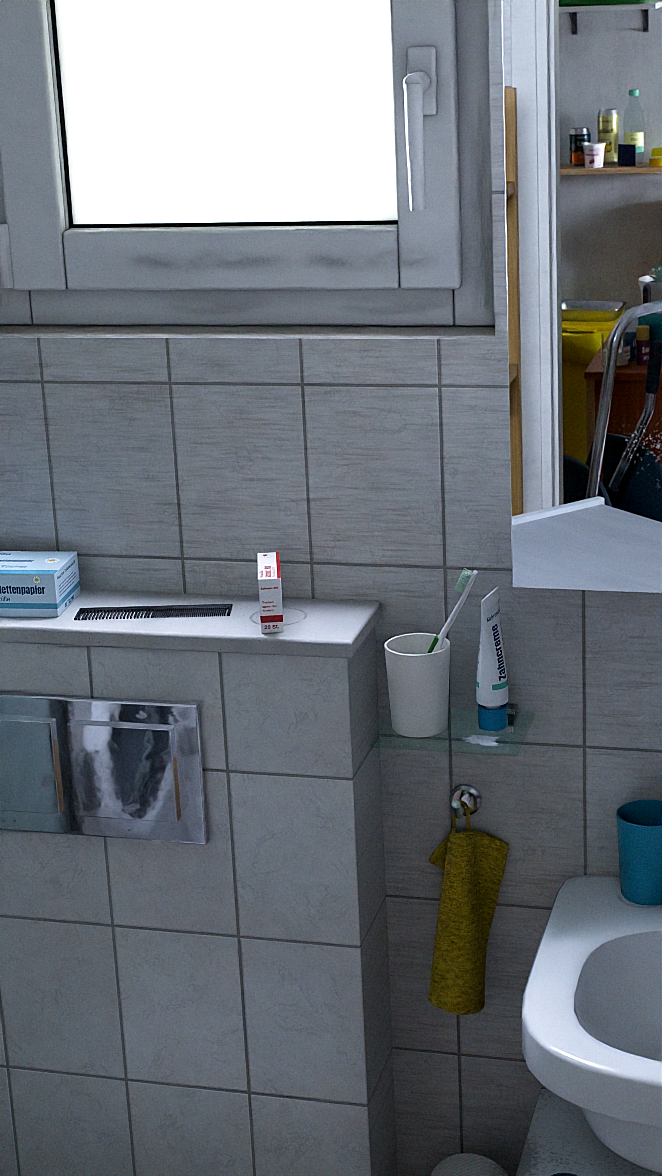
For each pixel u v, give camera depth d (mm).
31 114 2121
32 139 2129
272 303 2138
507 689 2082
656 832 2066
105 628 2097
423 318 2100
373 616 2112
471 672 2145
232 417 2124
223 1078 2244
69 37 2112
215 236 2110
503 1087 2297
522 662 2126
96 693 2130
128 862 2186
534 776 2164
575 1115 2203
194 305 2162
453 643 2140
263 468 2133
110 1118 2302
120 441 2167
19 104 2121
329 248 2082
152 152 2128
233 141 2101
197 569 2191
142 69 2103
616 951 2044
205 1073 2248
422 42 1990
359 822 2119
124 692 2121
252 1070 2230
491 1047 2284
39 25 2088
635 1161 1866
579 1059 1815
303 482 2127
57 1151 2338
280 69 2064
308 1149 2244
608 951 2037
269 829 2127
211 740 2112
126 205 2155
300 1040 2201
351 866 2115
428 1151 2351
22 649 2137
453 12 1977
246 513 2155
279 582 2040
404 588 2134
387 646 2086
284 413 2108
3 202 2182
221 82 2085
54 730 2144
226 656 2076
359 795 2114
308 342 2076
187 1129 2279
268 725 2088
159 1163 2304
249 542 2165
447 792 2197
